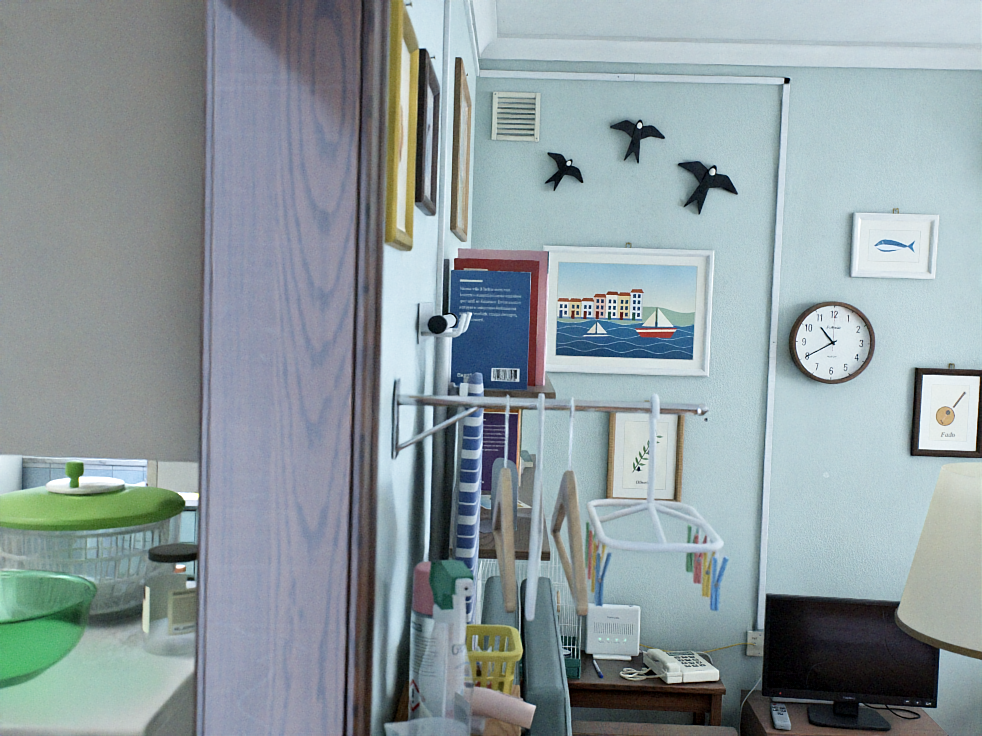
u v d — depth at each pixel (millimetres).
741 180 3410
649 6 2982
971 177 3395
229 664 949
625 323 3438
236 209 925
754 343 3441
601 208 3425
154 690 1174
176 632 1282
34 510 1377
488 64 3405
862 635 3214
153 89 1014
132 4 1010
